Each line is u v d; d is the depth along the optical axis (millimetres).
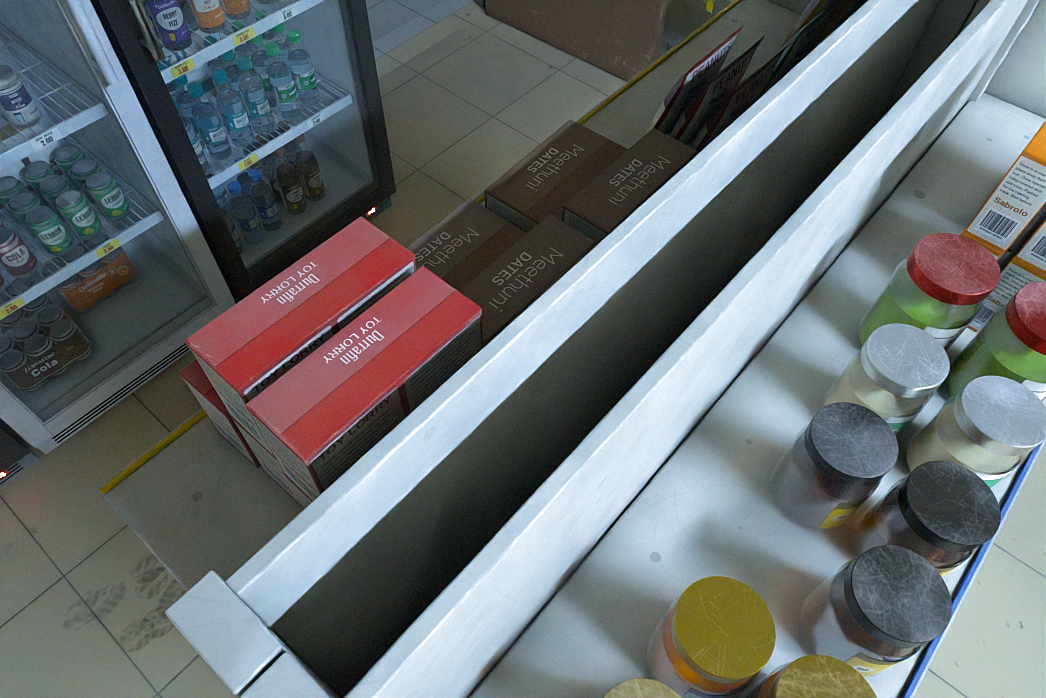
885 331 630
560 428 683
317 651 520
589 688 563
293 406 470
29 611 1751
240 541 625
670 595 604
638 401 453
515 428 582
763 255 524
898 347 620
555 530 467
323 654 533
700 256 726
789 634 587
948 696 1671
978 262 649
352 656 587
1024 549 1871
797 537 633
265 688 358
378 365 489
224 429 640
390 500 469
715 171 609
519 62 3021
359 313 535
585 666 572
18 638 1716
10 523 1874
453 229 772
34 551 1834
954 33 947
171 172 1723
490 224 777
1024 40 929
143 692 1654
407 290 525
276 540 400
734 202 710
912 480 551
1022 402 591
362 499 436
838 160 1009
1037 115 967
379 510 465
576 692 561
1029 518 1919
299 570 424
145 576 1802
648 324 718
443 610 380
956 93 837
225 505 643
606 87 2934
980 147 928
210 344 496
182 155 1721
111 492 648
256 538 626
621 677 567
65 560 1822
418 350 497
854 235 846
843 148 988
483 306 657
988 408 587
